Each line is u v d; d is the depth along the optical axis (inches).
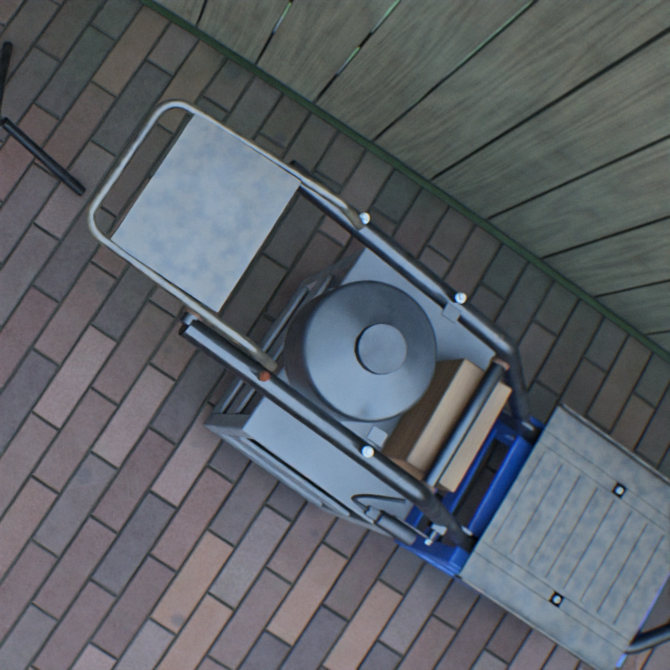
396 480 49.26
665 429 72.41
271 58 71.46
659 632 58.88
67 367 72.95
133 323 73.35
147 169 74.61
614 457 59.35
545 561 58.63
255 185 45.50
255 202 45.41
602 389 72.79
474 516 60.94
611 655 57.92
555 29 47.21
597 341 73.23
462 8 50.86
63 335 73.21
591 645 58.01
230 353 47.12
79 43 75.69
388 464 49.14
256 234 45.24
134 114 75.08
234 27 70.57
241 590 71.16
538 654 70.53
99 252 73.88
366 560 71.37
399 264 49.05
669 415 72.54
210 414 72.09
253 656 70.63
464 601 70.98
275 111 75.12
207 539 71.59
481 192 69.23
